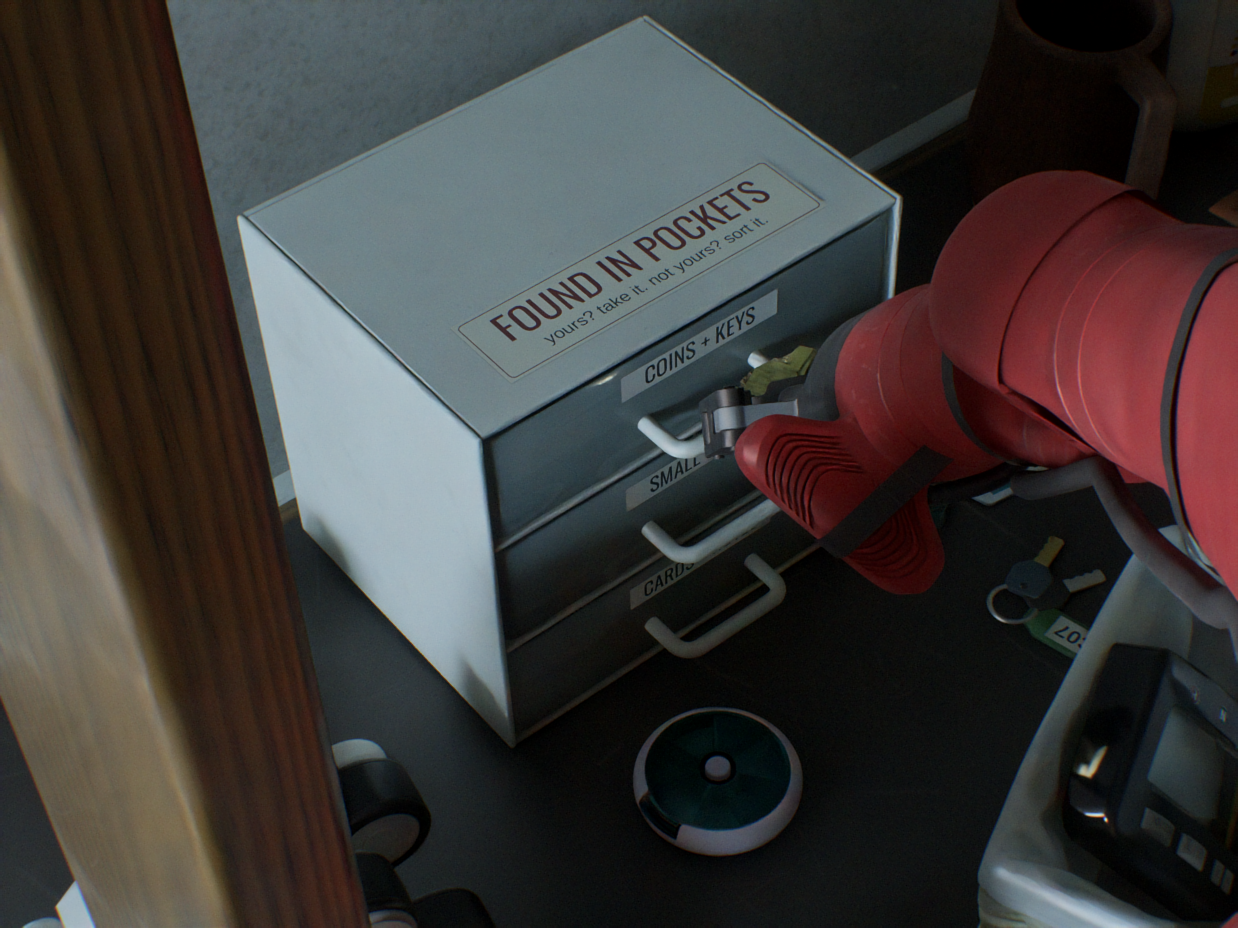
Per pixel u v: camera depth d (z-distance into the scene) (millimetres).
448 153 1142
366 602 1259
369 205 1115
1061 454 715
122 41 329
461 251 1089
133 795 495
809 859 1134
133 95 336
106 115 335
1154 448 468
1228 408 394
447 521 1082
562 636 1227
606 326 1048
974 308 640
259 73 1133
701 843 1121
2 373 383
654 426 1071
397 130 1223
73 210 342
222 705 441
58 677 498
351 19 1153
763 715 1198
